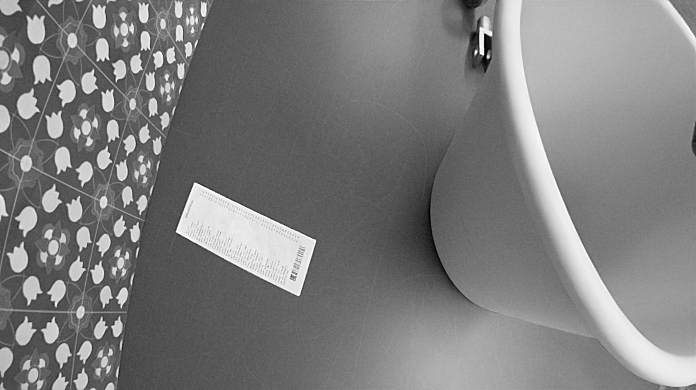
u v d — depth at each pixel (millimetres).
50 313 223
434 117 446
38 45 183
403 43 477
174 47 401
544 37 265
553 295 171
